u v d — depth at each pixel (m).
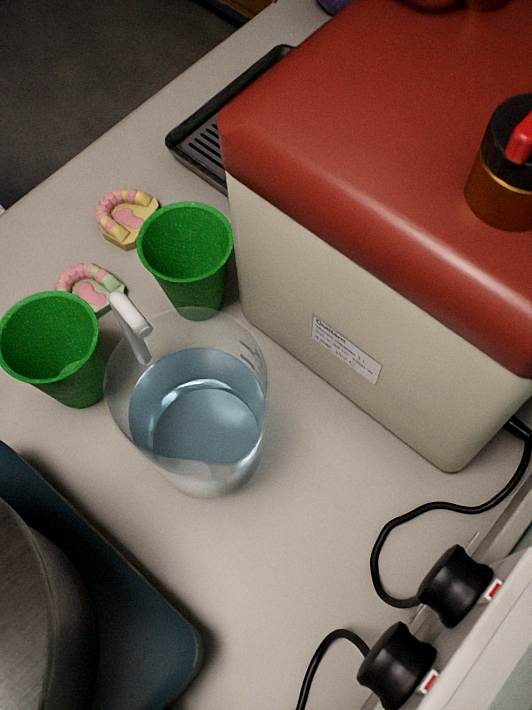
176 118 0.762
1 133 1.929
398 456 0.587
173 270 0.635
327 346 0.540
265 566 0.548
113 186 0.721
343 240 0.401
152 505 0.571
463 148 0.388
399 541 0.556
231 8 1.952
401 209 0.370
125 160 0.736
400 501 0.570
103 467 0.586
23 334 0.555
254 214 0.462
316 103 0.405
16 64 2.049
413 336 0.430
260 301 0.571
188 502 0.572
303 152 0.388
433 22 0.434
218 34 2.097
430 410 0.492
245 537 0.558
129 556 0.553
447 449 0.522
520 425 0.539
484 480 0.577
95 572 0.476
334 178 0.382
